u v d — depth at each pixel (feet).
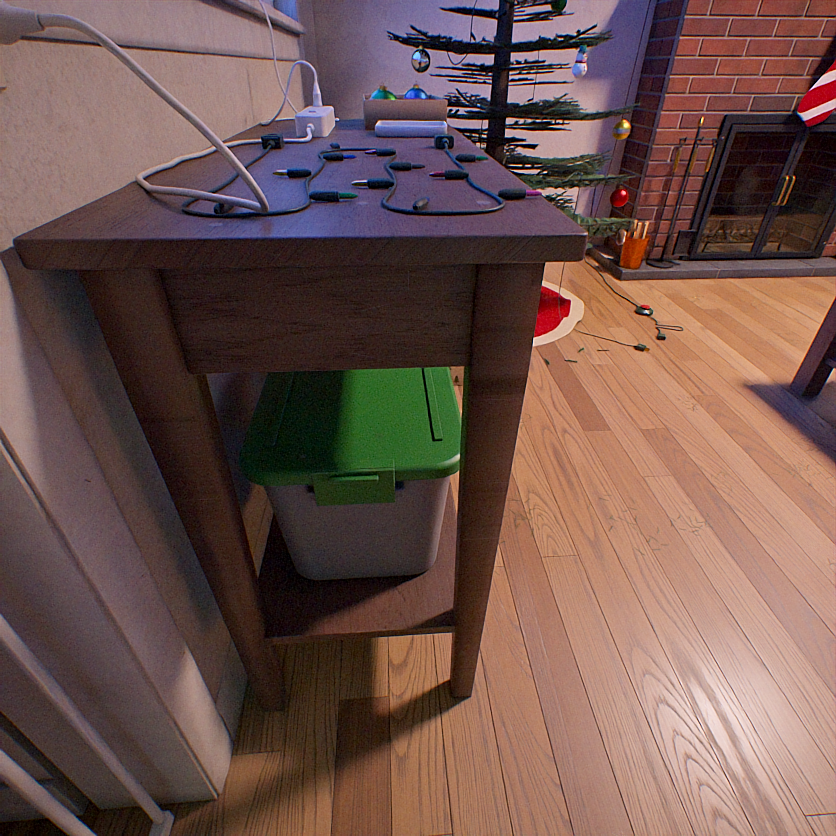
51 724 1.820
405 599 2.457
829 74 6.846
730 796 2.352
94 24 1.502
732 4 6.546
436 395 2.442
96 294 1.267
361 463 1.994
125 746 1.960
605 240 9.113
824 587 3.309
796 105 7.287
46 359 1.237
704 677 2.810
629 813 2.294
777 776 2.420
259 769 2.425
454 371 5.289
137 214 1.307
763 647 2.960
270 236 1.150
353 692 2.726
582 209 8.845
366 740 2.532
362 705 2.670
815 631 3.048
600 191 8.692
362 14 7.072
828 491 4.066
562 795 2.348
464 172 1.747
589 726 2.595
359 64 7.400
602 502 3.940
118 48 1.039
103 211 1.330
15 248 1.126
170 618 1.859
